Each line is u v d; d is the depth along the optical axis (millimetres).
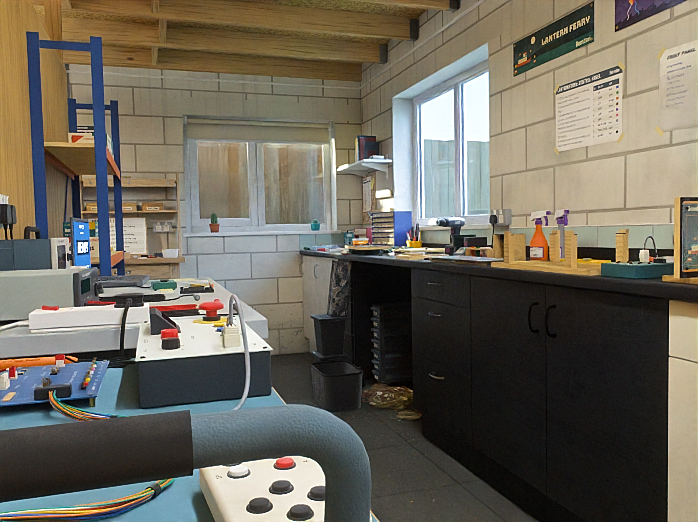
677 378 1502
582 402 1842
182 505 436
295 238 5245
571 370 1886
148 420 240
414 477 2572
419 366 2981
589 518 1831
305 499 383
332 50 4625
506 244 2237
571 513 1988
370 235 4725
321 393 3594
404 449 2904
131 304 1035
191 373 694
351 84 5345
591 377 1800
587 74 2601
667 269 1684
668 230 2213
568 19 2698
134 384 796
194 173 5130
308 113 5232
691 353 1460
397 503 2329
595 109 2559
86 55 4623
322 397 3579
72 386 737
